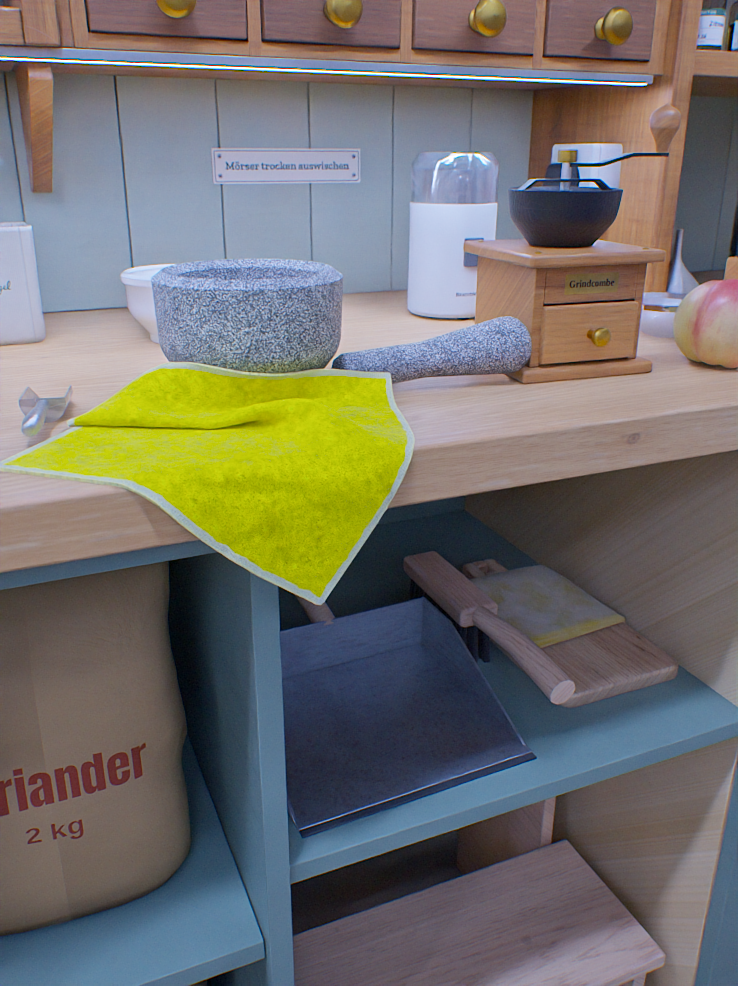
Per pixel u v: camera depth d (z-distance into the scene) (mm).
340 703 854
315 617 902
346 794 733
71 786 641
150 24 710
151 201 1000
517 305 706
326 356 622
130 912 706
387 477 534
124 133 965
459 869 1374
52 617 637
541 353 694
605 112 1020
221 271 675
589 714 842
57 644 629
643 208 985
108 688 634
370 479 528
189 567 762
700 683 892
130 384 597
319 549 526
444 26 808
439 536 1233
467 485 571
